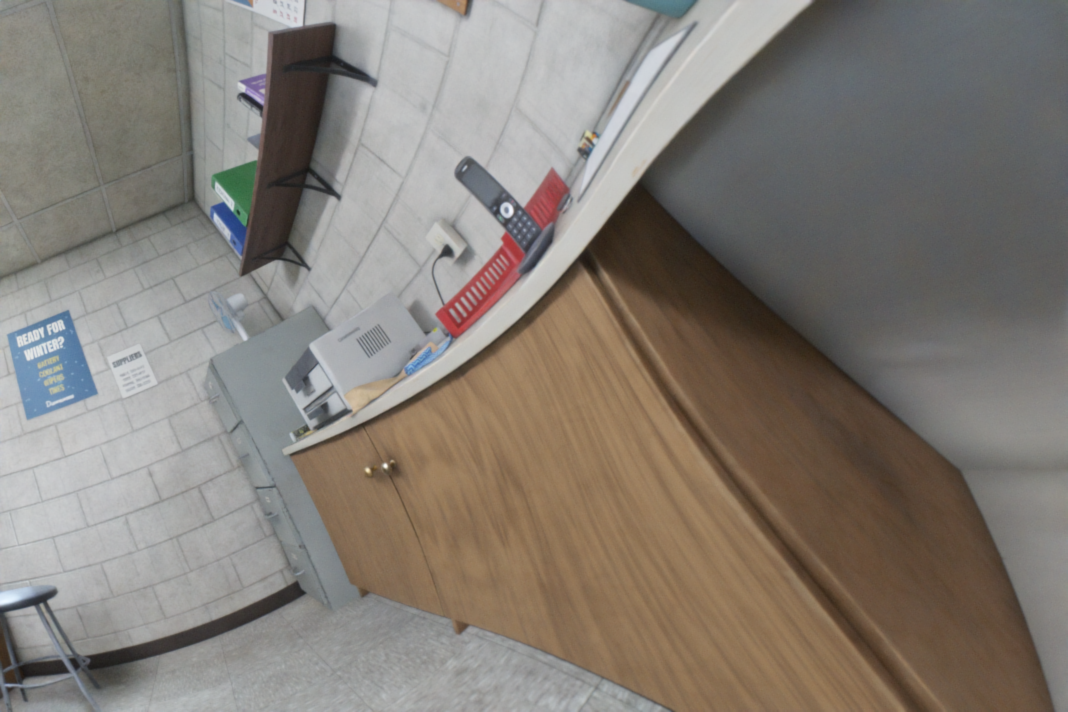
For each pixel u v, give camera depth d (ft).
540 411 0.586
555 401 0.504
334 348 2.861
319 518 3.374
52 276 8.414
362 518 2.299
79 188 7.462
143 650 3.480
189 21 5.192
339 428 2.431
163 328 7.001
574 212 0.443
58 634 3.880
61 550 4.861
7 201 7.098
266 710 1.135
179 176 8.118
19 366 7.170
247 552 4.211
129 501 5.189
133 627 3.806
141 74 5.935
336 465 2.712
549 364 0.567
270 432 4.278
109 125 6.549
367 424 2.099
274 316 6.543
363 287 3.828
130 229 8.722
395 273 3.184
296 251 5.176
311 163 4.029
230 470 5.121
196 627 3.586
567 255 0.451
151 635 3.654
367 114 2.811
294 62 2.841
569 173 0.839
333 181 3.751
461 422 1.137
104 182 7.558
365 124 2.899
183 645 3.412
